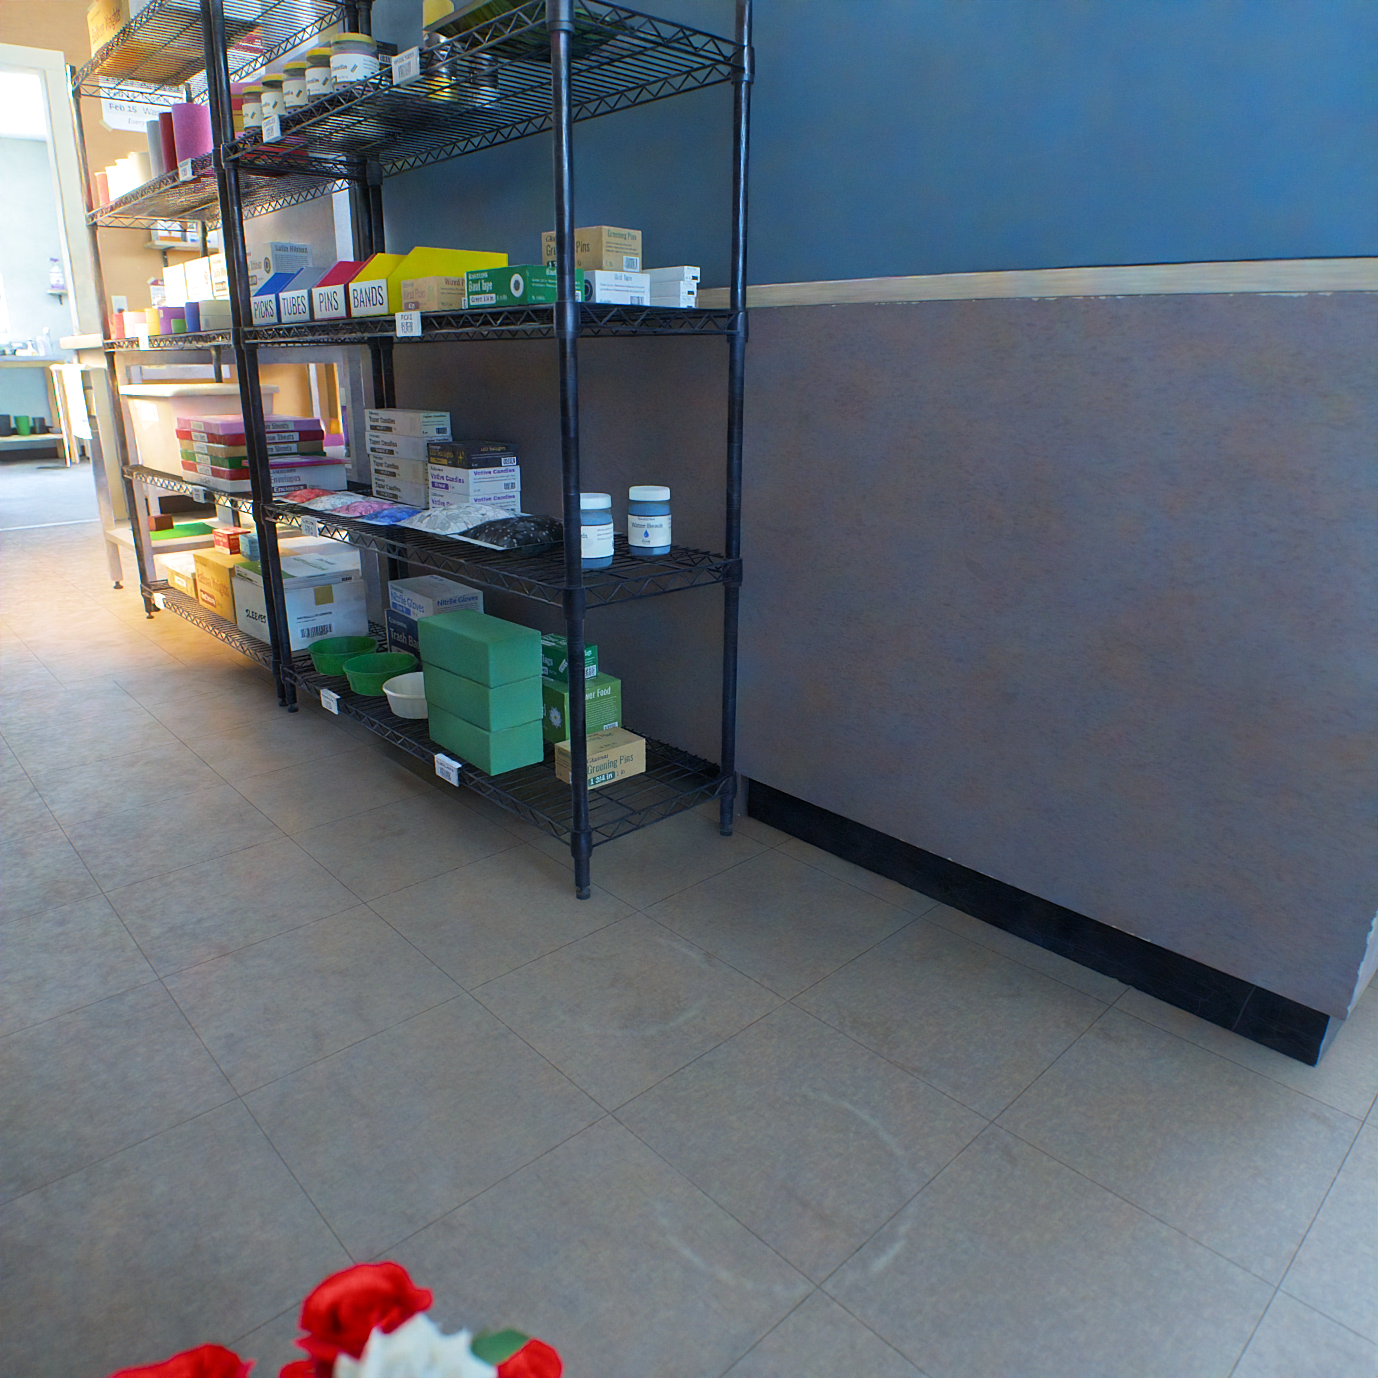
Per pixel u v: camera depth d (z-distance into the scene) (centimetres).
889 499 140.9
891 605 144.7
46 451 861.9
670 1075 114.7
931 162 124.8
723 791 170.2
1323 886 108.4
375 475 226.0
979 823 141.5
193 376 477.5
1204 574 111.1
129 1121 105.6
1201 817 117.3
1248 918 115.5
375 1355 35.2
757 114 143.2
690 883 157.6
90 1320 82.4
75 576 378.7
